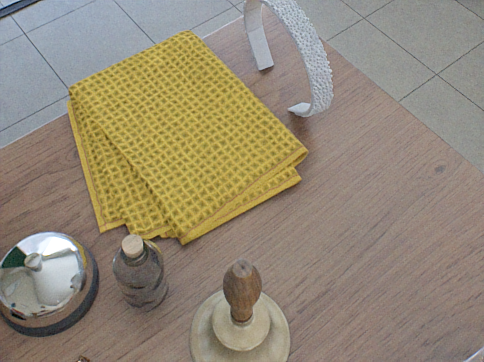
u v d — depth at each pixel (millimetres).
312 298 511
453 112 1689
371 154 601
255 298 381
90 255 524
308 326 496
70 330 494
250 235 546
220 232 547
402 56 1819
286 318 500
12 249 498
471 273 526
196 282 519
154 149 578
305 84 656
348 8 1947
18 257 488
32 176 583
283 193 573
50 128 618
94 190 570
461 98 1720
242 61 677
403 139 612
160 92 622
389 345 488
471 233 549
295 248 538
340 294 513
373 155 600
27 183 578
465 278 523
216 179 557
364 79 661
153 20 1907
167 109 608
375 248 539
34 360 480
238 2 1962
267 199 569
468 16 1927
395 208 564
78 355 482
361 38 1864
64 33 1869
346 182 581
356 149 604
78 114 615
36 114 1675
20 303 469
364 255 535
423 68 1789
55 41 1847
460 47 1843
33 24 1892
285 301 509
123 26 1890
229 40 697
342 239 544
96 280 511
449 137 1636
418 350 486
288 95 647
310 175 585
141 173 556
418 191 575
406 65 1796
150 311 503
